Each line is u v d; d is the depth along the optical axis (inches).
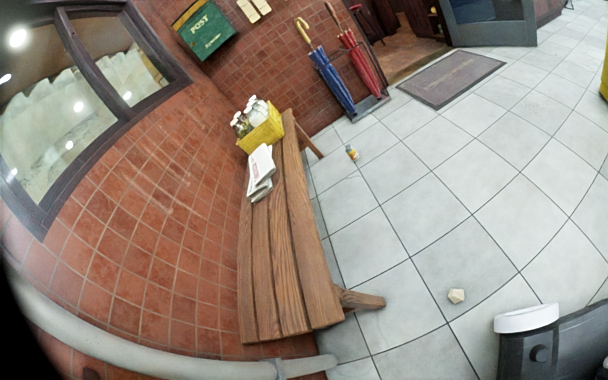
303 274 16.53
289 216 23.57
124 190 12.67
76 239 5.07
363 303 19.09
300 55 50.73
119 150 13.57
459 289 20.03
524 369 6.05
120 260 8.74
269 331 13.48
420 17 71.51
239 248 23.19
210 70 44.21
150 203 15.55
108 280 6.46
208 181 27.75
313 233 19.28
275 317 14.39
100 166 10.33
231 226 27.01
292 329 12.97
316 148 53.73
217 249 21.69
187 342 9.47
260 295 16.77
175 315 10.60
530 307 13.09
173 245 15.78
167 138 22.83
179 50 35.08
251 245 22.80
